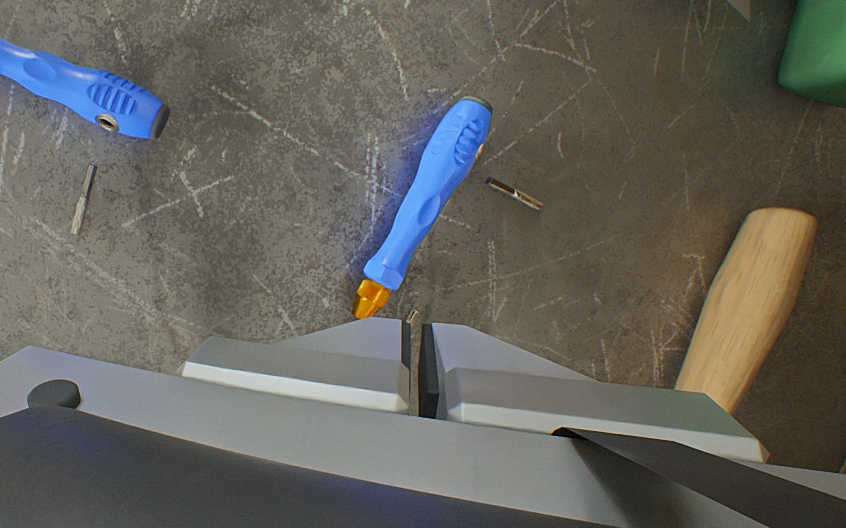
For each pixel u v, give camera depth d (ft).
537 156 0.564
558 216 0.581
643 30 0.533
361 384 0.173
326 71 0.541
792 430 0.664
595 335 0.616
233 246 0.581
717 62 0.541
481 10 0.528
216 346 0.216
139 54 0.534
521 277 0.596
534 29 0.533
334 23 0.530
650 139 0.562
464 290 0.598
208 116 0.550
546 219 0.581
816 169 0.573
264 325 0.601
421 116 0.553
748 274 0.537
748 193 0.579
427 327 0.284
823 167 0.573
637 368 0.629
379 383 0.172
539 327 0.611
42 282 0.585
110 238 0.576
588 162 0.567
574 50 0.538
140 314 0.596
